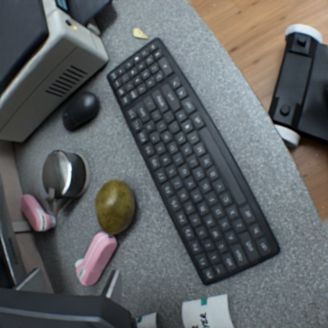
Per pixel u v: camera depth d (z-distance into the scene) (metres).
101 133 0.502
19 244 0.542
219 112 0.397
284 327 0.321
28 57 0.400
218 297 0.372
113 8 0.520
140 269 0.443
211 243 0.365
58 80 0.478
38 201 0.585
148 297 0.432
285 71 0.996
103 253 0.440
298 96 0.969
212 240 0.371
